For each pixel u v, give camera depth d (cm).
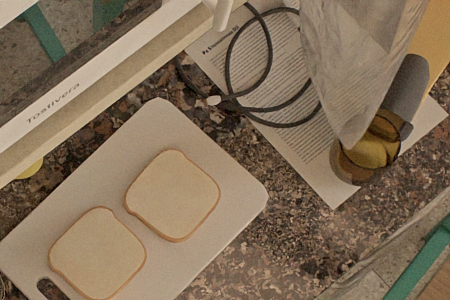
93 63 87.8
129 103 146.9
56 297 138.7
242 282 139.6
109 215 139.6
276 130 145.8
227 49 148.9
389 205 142.9
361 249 141.0
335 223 142.1
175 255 139.3
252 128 146.0
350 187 143.5
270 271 140.0
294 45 149.6
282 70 148.5
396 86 143.8
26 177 140.7
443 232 221.5
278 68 148.6
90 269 137.4
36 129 92.0
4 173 90.8
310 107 146.9
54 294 138.8
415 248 234.7
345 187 143.5
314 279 139.8
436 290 155.4
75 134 145.5
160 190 140.7
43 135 91.8
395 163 144.7
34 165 139.1
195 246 139.7
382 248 167.9
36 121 89.4
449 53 148.6
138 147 143.7
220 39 149.8
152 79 148.0
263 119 146.3
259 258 140.5
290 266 140.3
